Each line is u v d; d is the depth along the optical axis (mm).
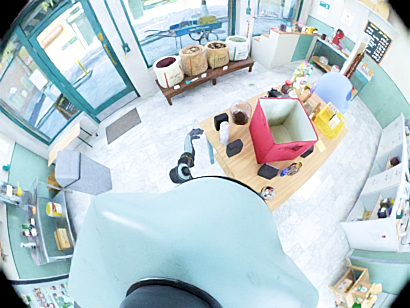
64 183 964
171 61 1665
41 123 2614
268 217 100
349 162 1492
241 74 2302
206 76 1929
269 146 590
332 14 1160
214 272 58
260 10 5482
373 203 930
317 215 1295
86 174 1183
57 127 2377
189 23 2286
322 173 1491
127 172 1699
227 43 1831
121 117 2099
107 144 1914
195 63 1719
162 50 3017
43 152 1401
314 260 1067
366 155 1485
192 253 64
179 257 63
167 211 86
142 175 1670
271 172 657
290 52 2079
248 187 154
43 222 950
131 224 71
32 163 1117
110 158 1807
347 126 1742
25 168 916
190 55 1584
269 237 85
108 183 1557
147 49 3203
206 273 58
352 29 1007
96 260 60
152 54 2983
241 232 78
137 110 2128
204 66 1847
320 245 1133
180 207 92
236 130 902
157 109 2085
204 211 88
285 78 2236
